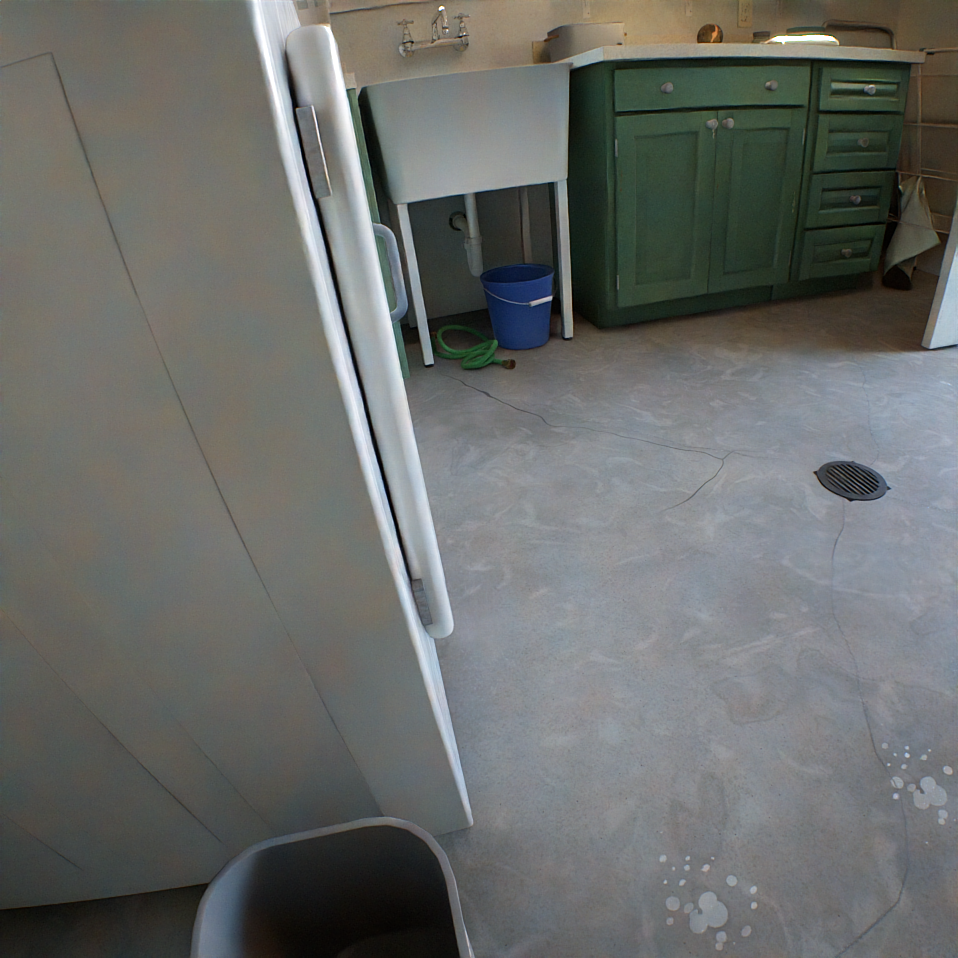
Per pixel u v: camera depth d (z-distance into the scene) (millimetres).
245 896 413
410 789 542
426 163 1518
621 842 612
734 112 1576
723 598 907
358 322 362
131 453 289
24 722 381
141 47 195
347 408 307
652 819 630
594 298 1986
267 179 236
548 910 560
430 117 1446
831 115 1631
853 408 1357
